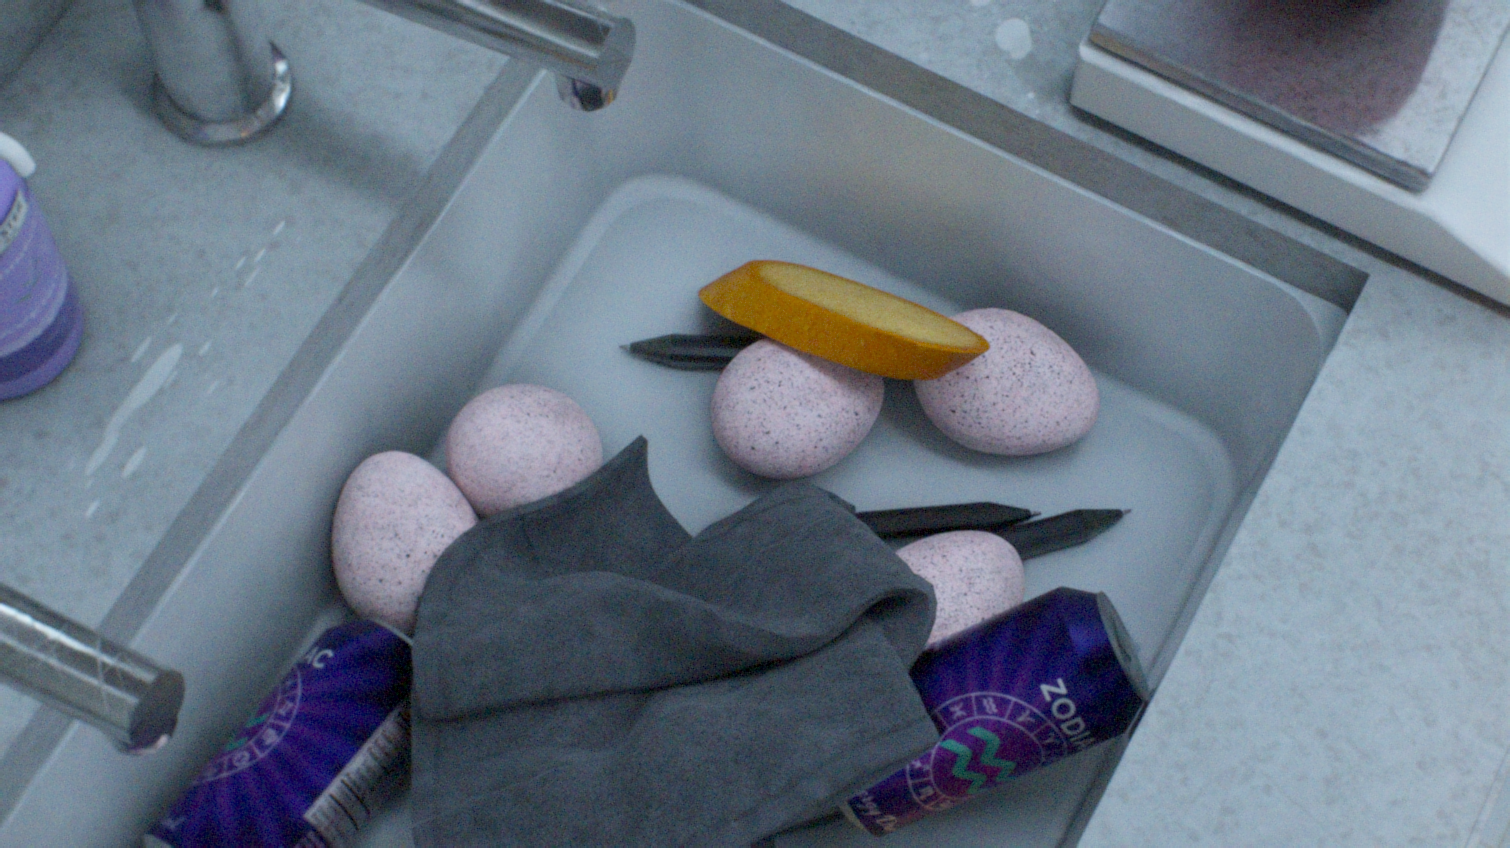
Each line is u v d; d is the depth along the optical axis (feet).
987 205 3.459
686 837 3.023
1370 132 3.074
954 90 3.302
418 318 3.325
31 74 3.202
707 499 3.527
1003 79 3.291
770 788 3.033
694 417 3.580
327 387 3.174
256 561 3.186
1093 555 3.527
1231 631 2.979
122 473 2.977
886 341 3.297
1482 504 3.071
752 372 3.406
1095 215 3.368
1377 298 3.185
